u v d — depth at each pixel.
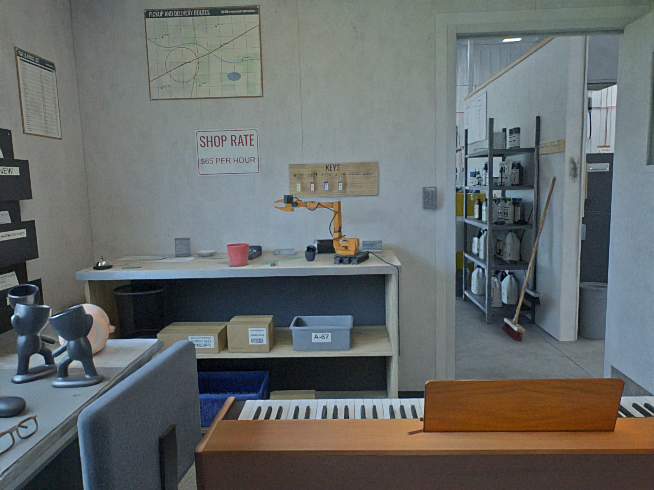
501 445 0.989
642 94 2.329
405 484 0.994
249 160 2.646
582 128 3.631
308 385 2.772
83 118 2.655
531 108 4.286
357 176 2.626
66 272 2.489
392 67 2.559
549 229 3.964
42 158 2.315
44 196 2.323
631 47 2.412
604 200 4.016
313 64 2.572
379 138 2.609
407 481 0.993
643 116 2.324
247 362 2.768
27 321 1.416
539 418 1.026
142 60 2.603
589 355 3.527
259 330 2.309
